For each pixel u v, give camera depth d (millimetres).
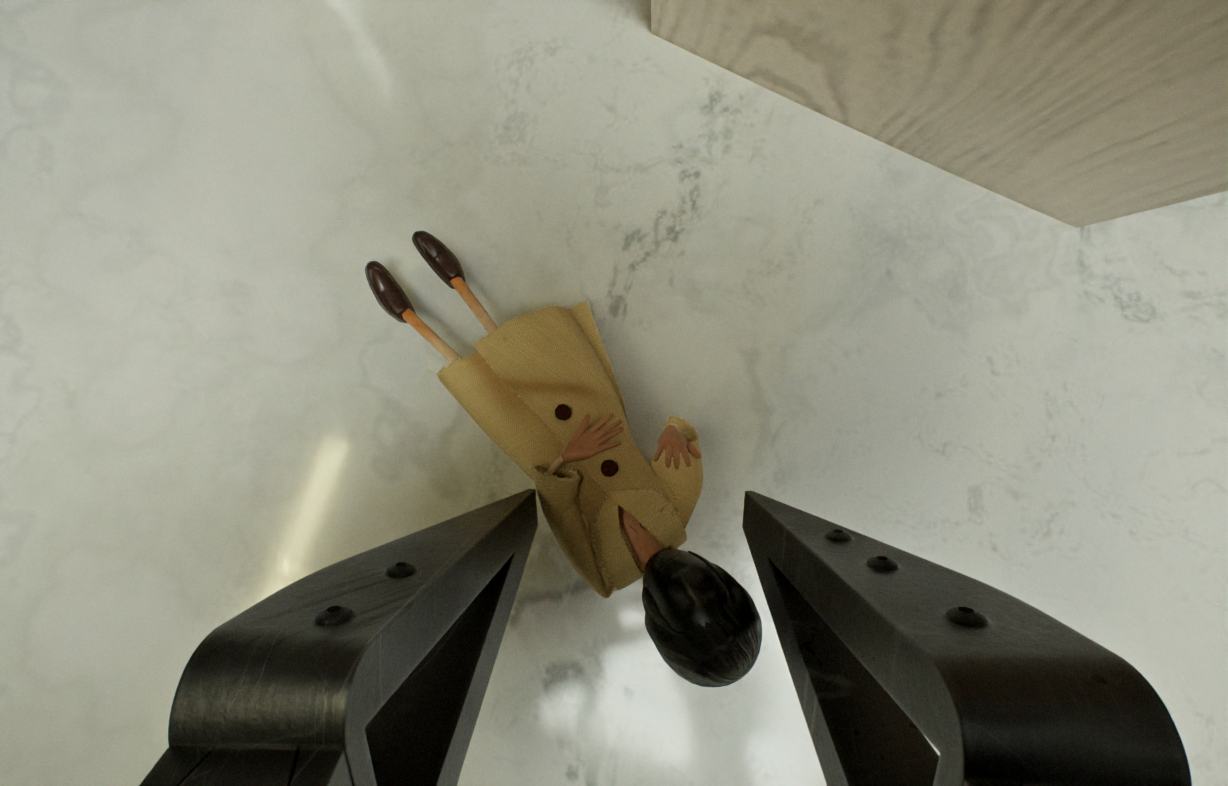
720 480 186
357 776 70
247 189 191
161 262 187
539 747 175
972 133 178
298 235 190
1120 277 199
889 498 188
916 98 174
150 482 179
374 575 90
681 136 199
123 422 181
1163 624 187
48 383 182
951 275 197
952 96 167
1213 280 200
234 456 181
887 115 187
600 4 204
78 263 186
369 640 72
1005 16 137
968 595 82
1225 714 184
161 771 66
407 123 196
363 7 200
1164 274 200
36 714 171
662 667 179
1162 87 138
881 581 87
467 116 197
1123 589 187
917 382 193
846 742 96
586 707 177
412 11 200
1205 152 151
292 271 189
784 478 187
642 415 188
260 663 70
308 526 180
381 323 188
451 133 196
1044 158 175
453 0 202
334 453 182
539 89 199
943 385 193
